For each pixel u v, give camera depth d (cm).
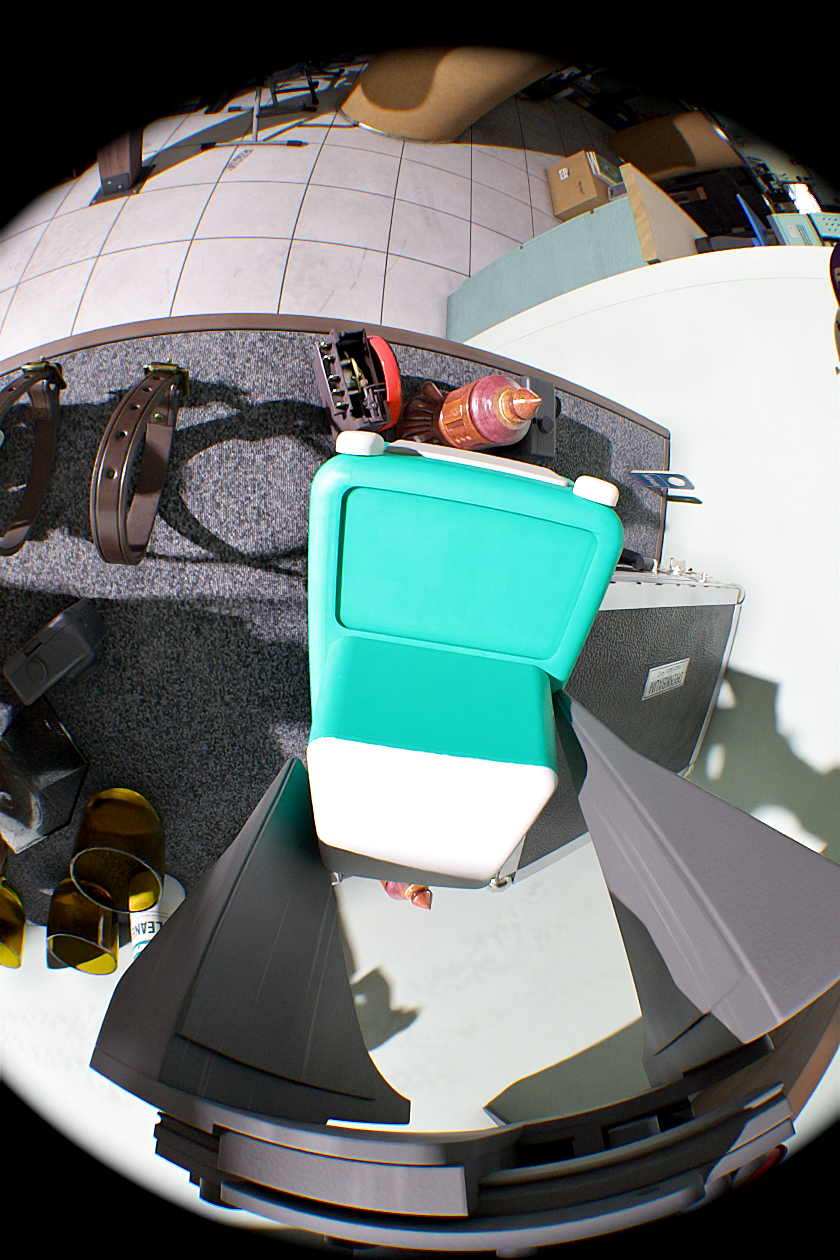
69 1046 9.4
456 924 35.6
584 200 75.5
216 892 5.3
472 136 56.3
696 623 34.1
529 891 39.8
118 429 11.7
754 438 34.8
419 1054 21.4
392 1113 5.5
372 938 33.4
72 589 19.3
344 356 20.8
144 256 43.5
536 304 65.8
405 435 27.3
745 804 43.1
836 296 10.5
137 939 20.4
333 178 54.5
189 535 23.0
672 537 49.8
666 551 51.2
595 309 48.3
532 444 28.5
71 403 14.7
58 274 28.5
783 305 21.9
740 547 40.9
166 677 25.0
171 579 23.3
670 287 35.0
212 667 26.7
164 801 27.2
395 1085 18.2
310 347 22.3
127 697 23.6
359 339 19.6
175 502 21.8
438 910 37.3
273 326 20.2
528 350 64.6
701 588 32.5
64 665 16.7
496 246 90.2
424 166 62.0
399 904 37.9
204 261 54.7
